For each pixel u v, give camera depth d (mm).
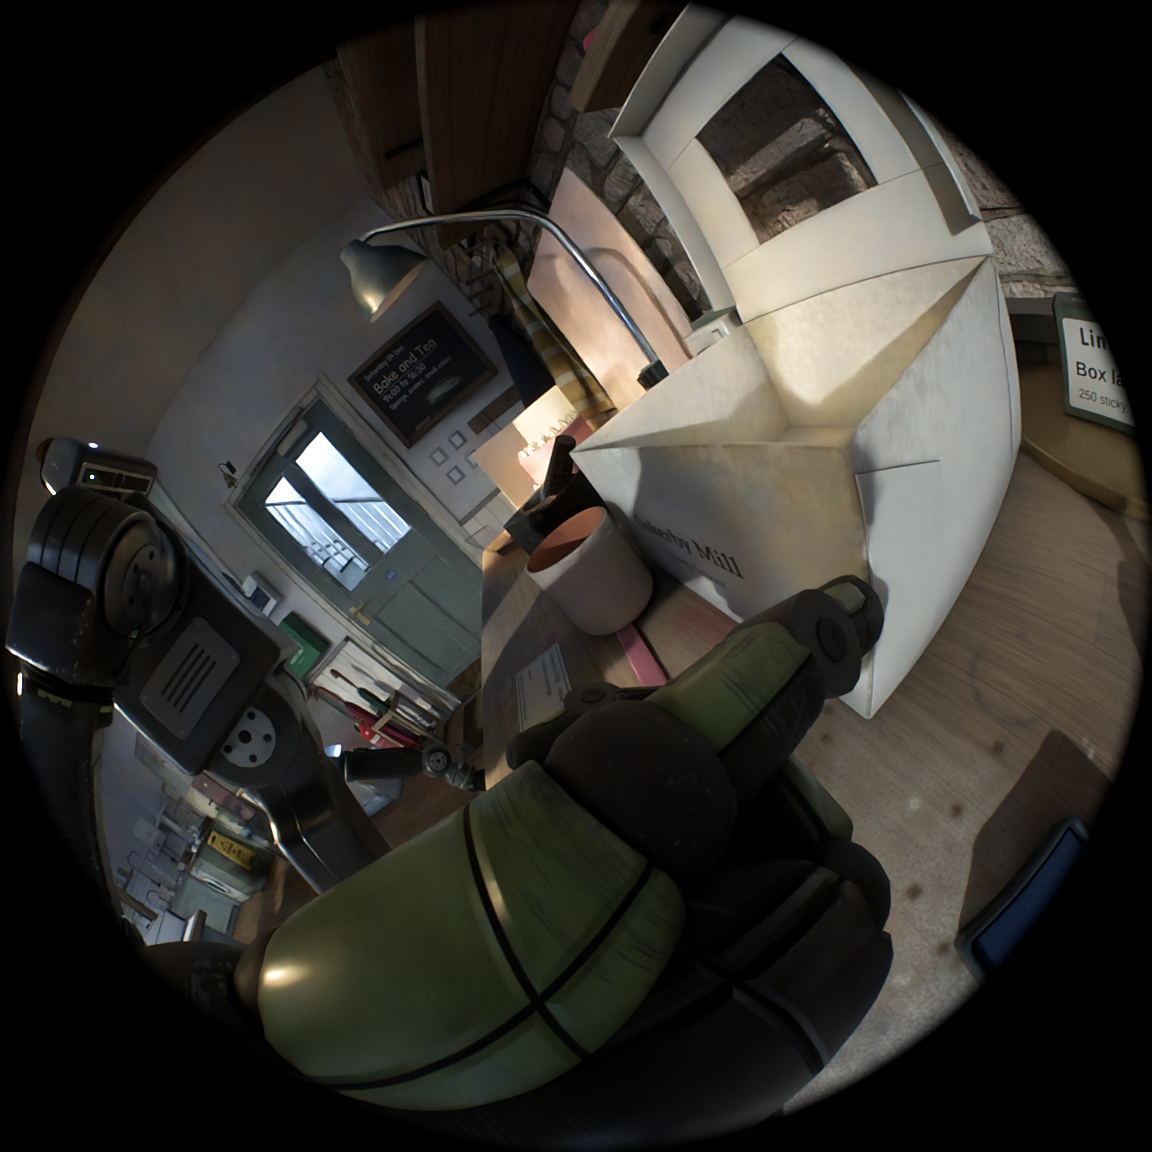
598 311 538
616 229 331
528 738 59
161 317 535
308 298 1109
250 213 523
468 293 1323
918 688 88
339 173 681
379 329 1308
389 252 270
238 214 474
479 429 1624
